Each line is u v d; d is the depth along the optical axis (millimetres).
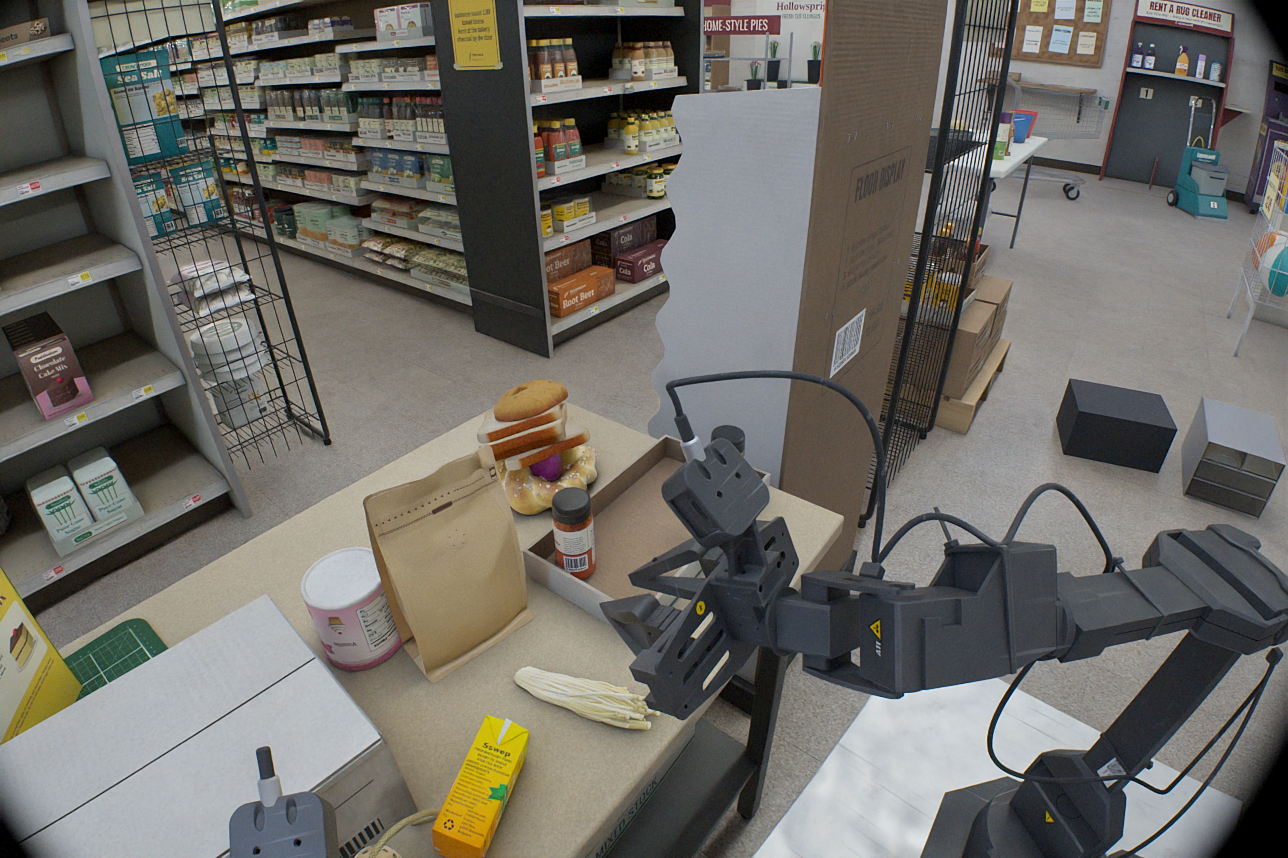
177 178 1953
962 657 313
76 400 1630
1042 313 3293
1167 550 407
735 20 5559
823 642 345
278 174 4571
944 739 765
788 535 446
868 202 1019
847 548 1660
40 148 1733
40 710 544
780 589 374
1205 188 5225
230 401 2245
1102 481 2063
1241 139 5511
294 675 509
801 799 713
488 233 2889
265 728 466
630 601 420
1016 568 328
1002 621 322
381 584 639
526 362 2963
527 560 753
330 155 3960
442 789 545
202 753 445
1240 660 1399
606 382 2773
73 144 1752
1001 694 813
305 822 289
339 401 2701
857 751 761
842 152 881
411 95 3821
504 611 682
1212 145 5506
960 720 786
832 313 1035
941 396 2325
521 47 2323
